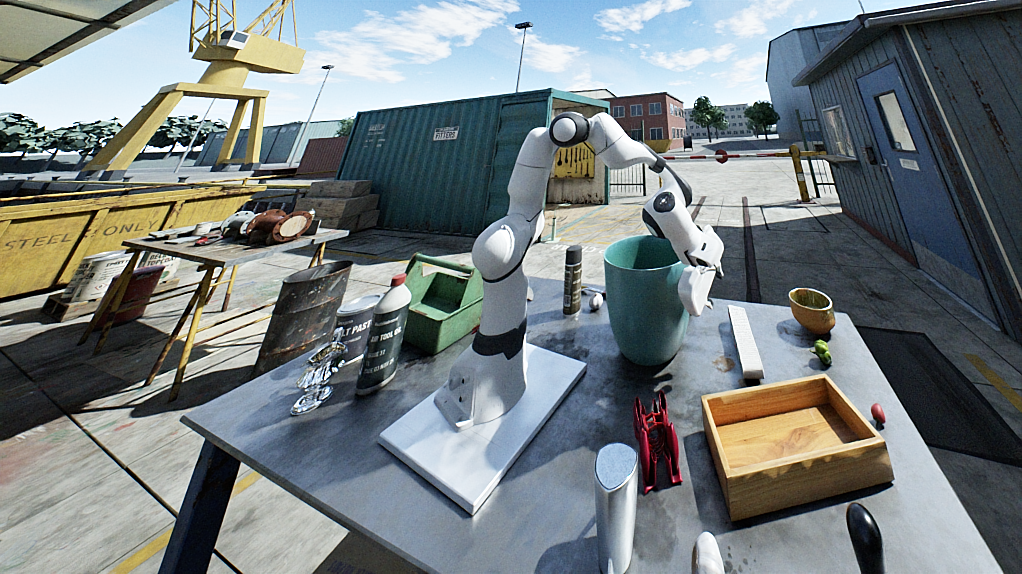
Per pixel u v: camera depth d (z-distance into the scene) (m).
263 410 0.623
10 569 0.920
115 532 1.020
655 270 0.735
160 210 3.692
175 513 1.079
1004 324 1.830
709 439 0.510
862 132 3.489
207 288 1.843
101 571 0.919
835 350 0.727
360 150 6.065
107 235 3.344
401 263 3.489
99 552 0.965
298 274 1.995
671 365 0.707
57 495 1.139
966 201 1.981
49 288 3.060
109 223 3.367
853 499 0.429
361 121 6.379
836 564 0.364
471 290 0.890
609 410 0.595
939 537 0.383
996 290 1.848
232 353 1.984
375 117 6.249
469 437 0.537
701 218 4.789
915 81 2.321
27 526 1.036
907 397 1.439
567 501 0.444
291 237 2.176
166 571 0.538
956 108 2.179
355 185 5.031
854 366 0.674
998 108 2.104
